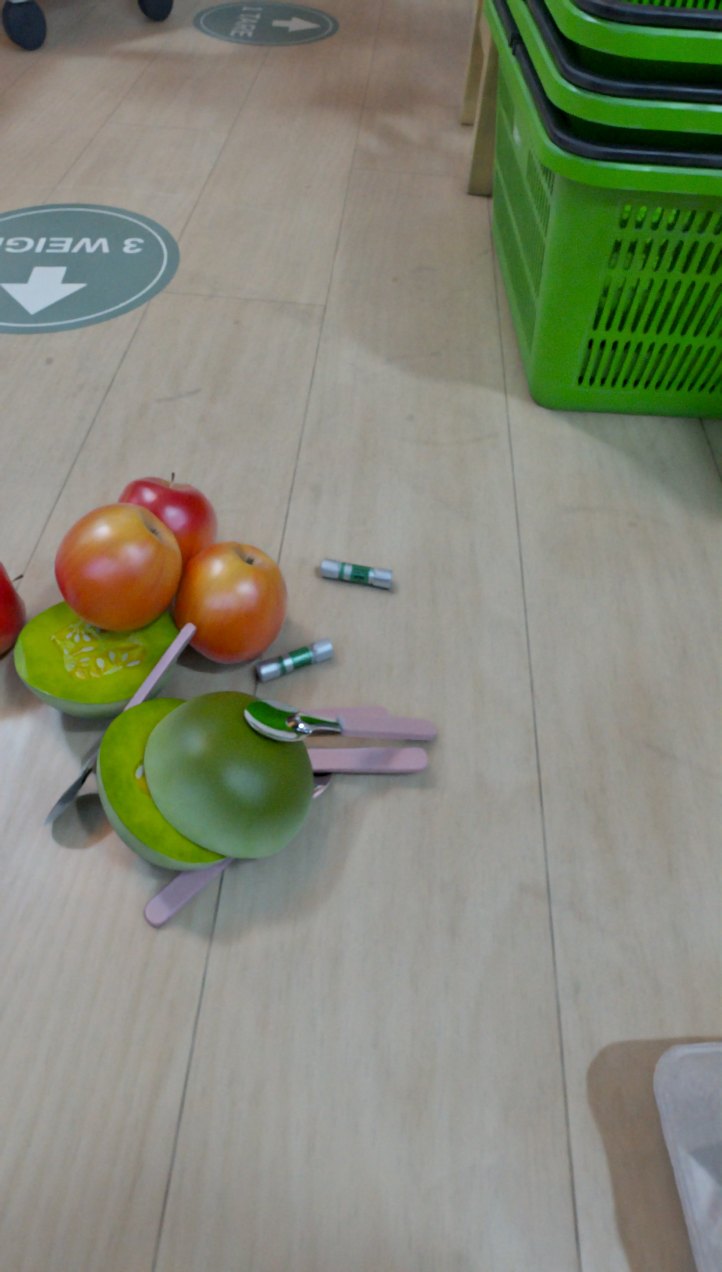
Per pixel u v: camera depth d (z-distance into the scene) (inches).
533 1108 13.94
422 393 27.43
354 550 22.45
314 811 17.36
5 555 21.66
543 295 24.16
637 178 19.25
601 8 16.94
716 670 20.41
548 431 26.45
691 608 21.73
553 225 22.16
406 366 28.43
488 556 22.58
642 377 25.74
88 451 24.60
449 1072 14.24
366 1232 12.69
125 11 55.23
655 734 19.07
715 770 18.52
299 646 20.20
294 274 32.29
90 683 16.91
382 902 16.16
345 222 35.57
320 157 40.19
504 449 25.70
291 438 25.49
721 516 24.22
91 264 32.01
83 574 16.49
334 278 32.24
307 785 16.00
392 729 17.64
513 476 24.87
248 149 40.41
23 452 24.43
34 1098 13.62
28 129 40.80
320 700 19.20
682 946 15.88
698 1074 12.26
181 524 19.17
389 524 23.20
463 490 24.32
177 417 25.89
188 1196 12.86
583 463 25.47
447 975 15.31
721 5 29.81
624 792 18.04
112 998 14.72
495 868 16.74
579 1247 12.71
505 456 25.48
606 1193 13.19
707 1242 11.41
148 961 15.17
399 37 54.39
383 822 17.28
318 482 24.20
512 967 15.47
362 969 15.30
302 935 15.65
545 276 23.65
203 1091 13.83
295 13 56.85
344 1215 12.82
